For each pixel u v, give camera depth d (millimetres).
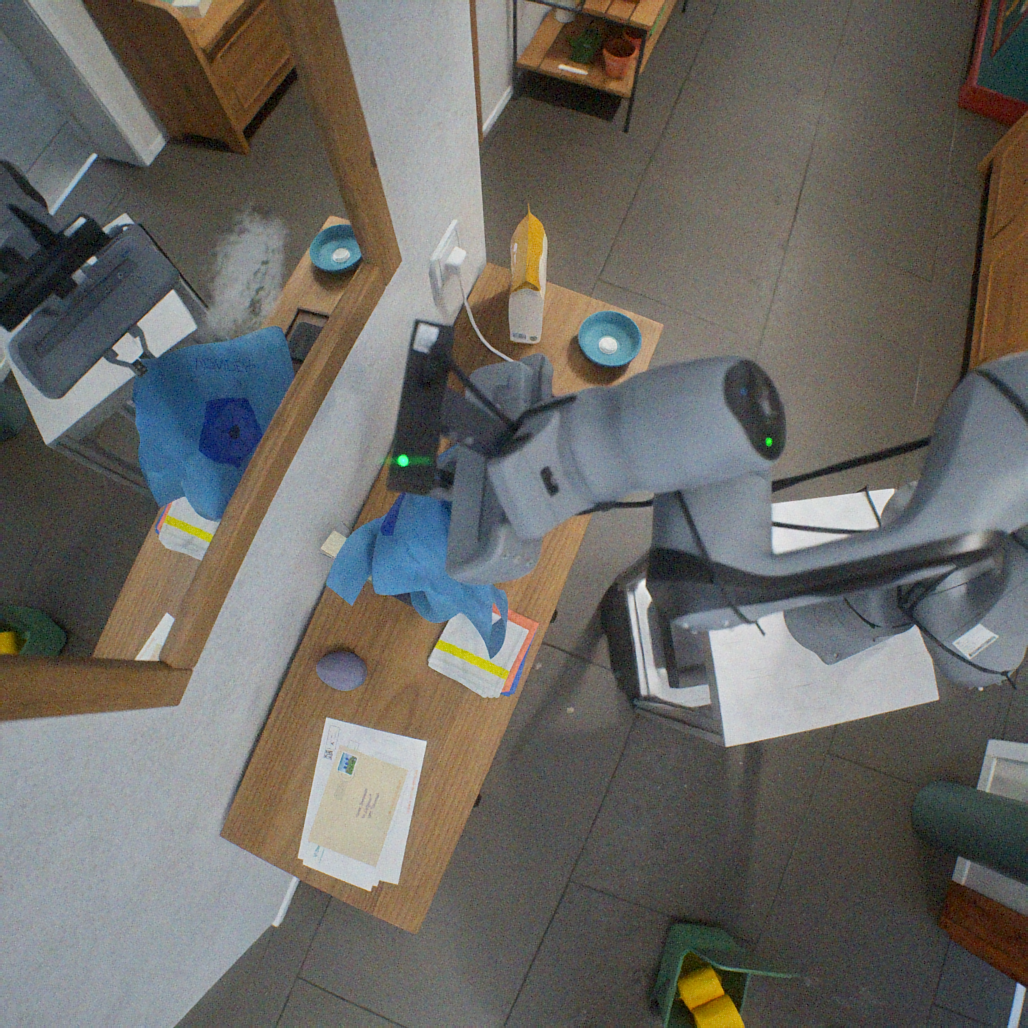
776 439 367
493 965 1480
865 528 980
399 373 922
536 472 415
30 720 403
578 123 2151
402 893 820
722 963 1131
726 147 2126
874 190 2087
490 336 1029
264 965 1474
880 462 1816
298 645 944
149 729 582
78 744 470
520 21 1967
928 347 1919
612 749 1622
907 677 918
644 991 1456
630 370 1013
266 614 783
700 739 1626
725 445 356
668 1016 1279
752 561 405
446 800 854
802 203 2063
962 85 2243
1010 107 2124
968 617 561
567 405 430
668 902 1518
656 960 1477
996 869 1240
